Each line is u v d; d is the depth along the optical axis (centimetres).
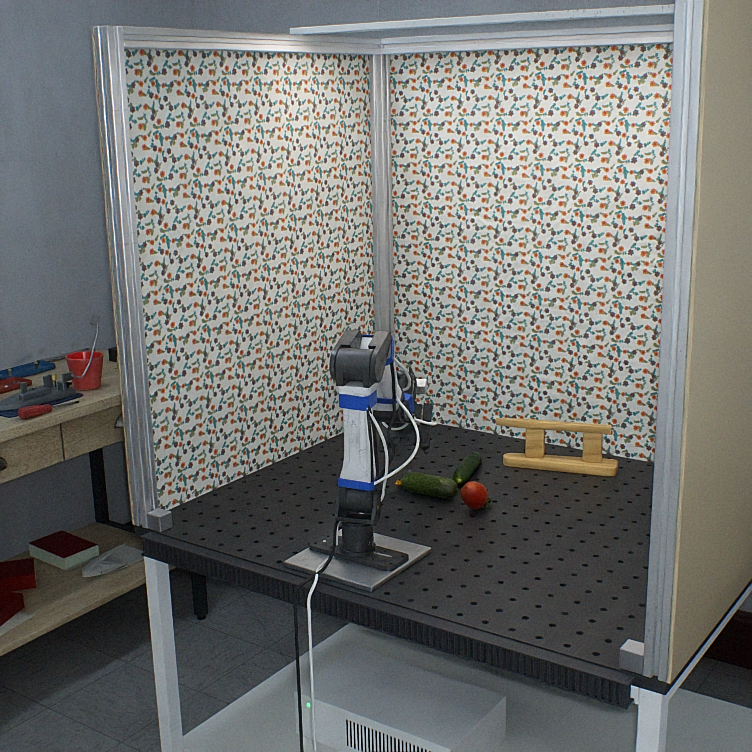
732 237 158.6
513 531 221.3
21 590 320.6
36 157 336.2
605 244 254.5
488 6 316.9
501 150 264.6
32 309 342.8
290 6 357.7
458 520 227.6
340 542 212.4
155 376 228.1
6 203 329.2
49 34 333.7
